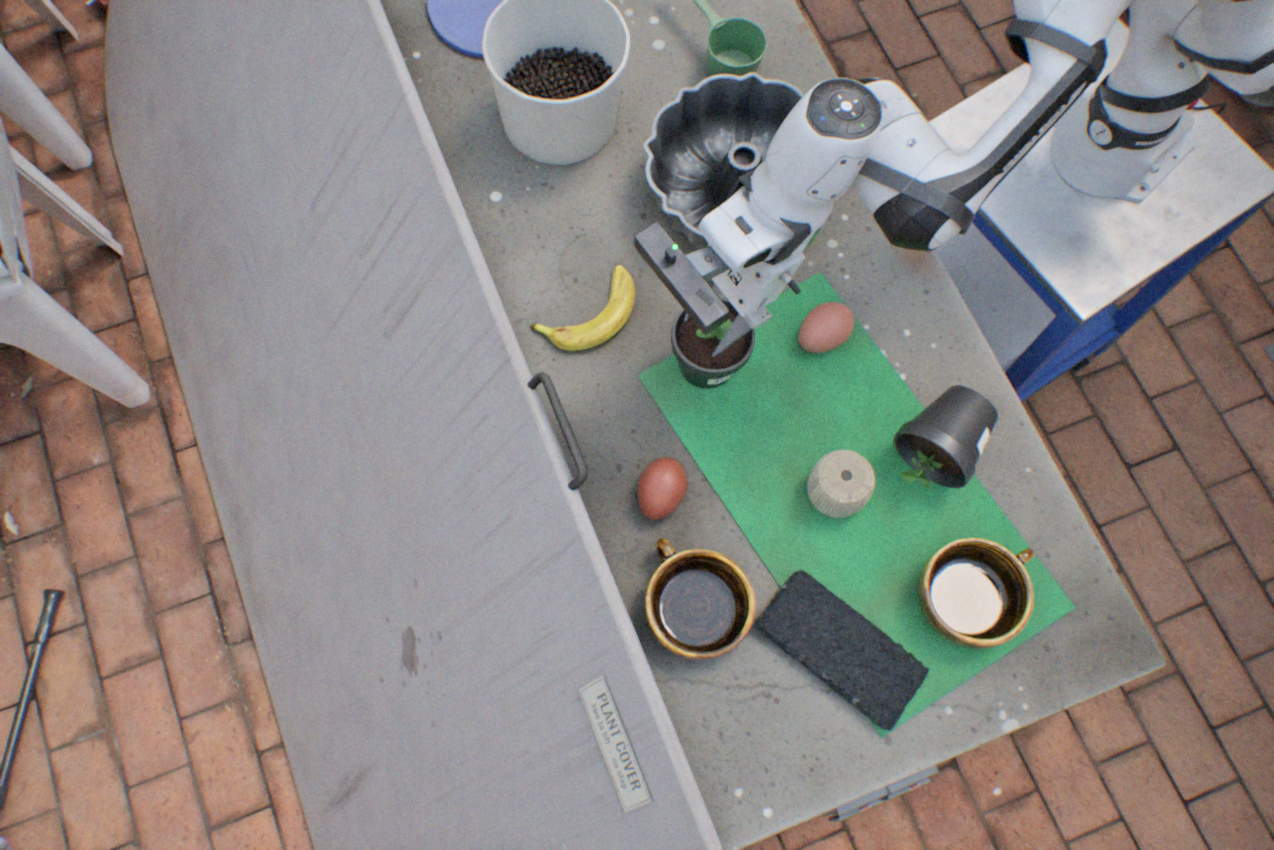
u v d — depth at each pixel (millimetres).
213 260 2101
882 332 1486
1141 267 1628
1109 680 1332
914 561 1376
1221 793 2052
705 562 1352
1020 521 1398
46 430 2273
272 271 1906
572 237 1531
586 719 1343
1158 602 2174
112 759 2053
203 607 2151
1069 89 1036
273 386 1945
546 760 1414
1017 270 1671
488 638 1492
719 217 1126
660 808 1253
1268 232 2461
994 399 1455
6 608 2146
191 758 2057
